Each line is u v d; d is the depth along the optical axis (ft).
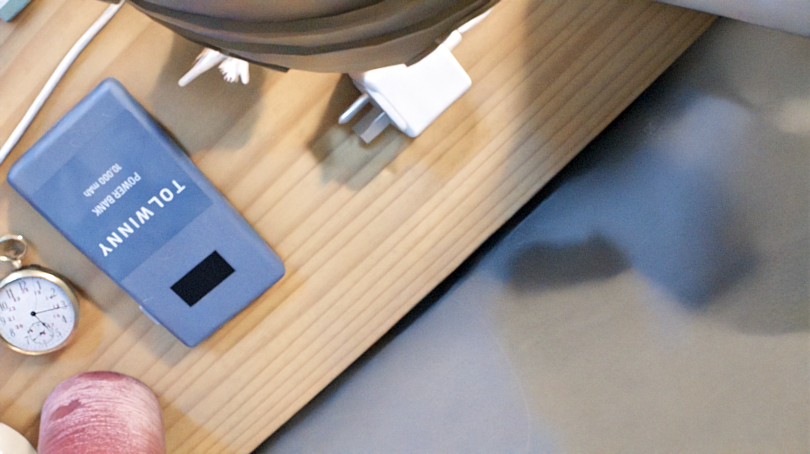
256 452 1.422
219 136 0.994
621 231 1.092
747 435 0.745
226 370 1.215
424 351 1.259
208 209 0.990
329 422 1.322
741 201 0.944
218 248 1.026
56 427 1.022
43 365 1.103
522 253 1.231
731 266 0.898
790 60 1.012
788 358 0.758
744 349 0.813
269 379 1.252
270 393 1.270
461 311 1.254
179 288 1.040
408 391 1.225
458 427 1.094
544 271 1.166
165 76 0.925
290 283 1.160
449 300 1.295
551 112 1.130
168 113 0.954
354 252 1.164
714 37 1.185
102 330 1.102
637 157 1.161
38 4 0.821
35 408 1.141
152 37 0.892
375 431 1.221
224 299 1.075
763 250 0.871
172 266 1.020
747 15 0.811
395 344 1.327
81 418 1.021
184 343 1.101
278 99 0.990
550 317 1.096
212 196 0.983
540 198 1.284
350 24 0.204
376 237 1.161
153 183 0.944
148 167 0.930
